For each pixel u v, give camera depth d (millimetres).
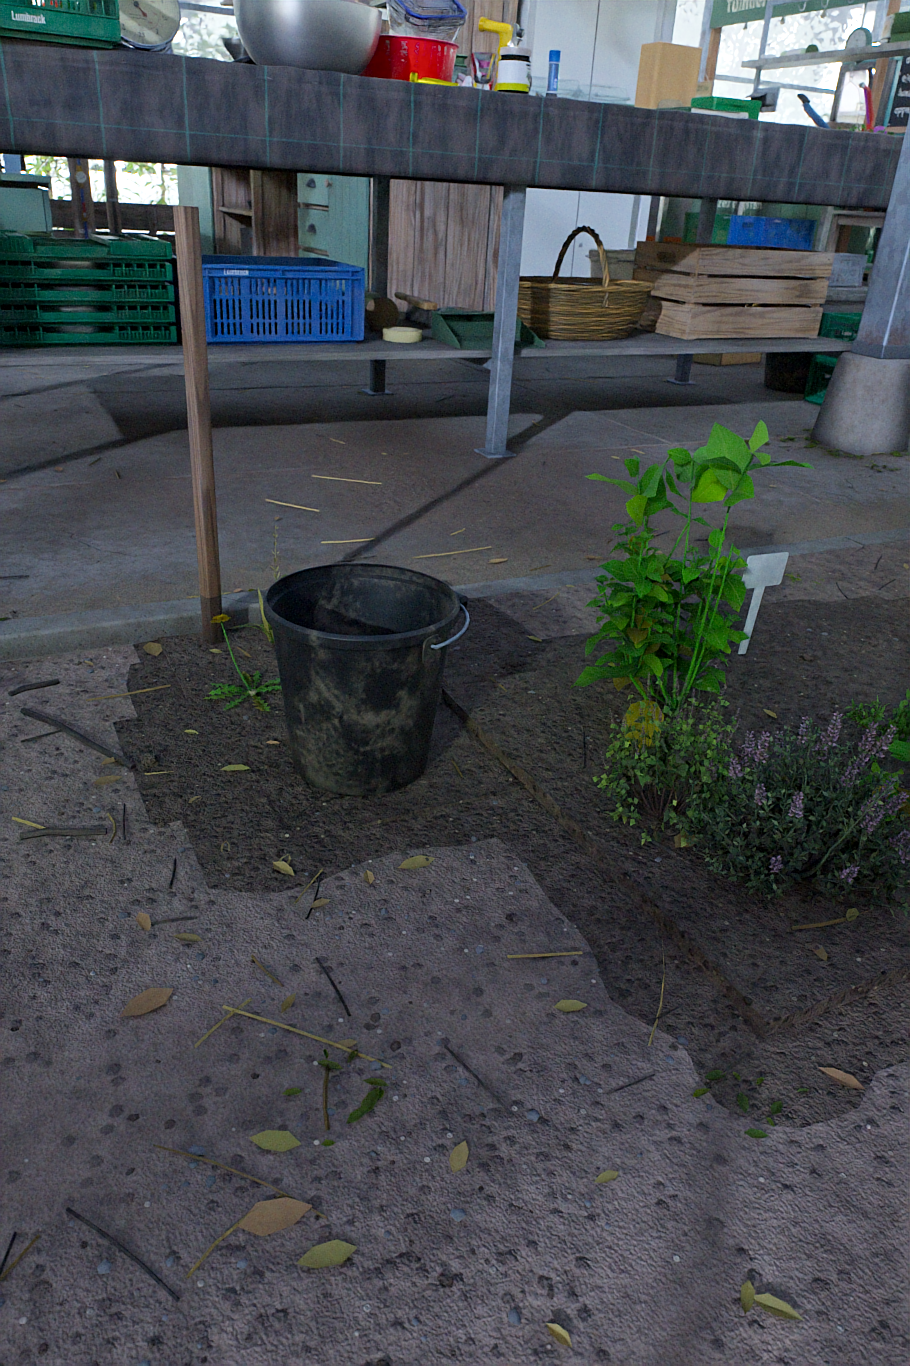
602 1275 587
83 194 6654
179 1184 625
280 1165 641
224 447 2342
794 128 2354
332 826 979
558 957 830
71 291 1988
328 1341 545
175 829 965
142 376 3110
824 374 3260
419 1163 648
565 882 920
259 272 2138
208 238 6355
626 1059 735
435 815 1007
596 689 1247
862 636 1457
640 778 942
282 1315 556
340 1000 773
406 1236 602
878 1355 554
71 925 834
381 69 2091
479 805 1027
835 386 2701
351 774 1010
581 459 2431
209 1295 564
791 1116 697
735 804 909
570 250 4445
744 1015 779
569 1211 623
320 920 856
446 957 823
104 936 824
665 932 862
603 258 2498
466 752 1121
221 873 906
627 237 4544
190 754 1087
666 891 890
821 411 2751
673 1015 777
